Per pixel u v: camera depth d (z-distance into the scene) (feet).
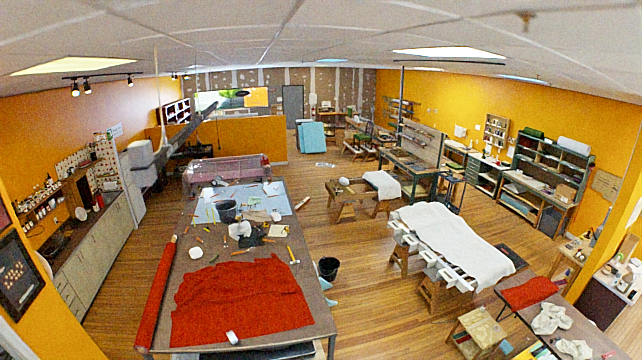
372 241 14.669
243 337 6.044
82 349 4.658
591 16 1.273
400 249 11.756
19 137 6.970
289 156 28.849
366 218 16.992
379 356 8.041
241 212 11.971
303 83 39.020
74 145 11.137
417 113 31.466
